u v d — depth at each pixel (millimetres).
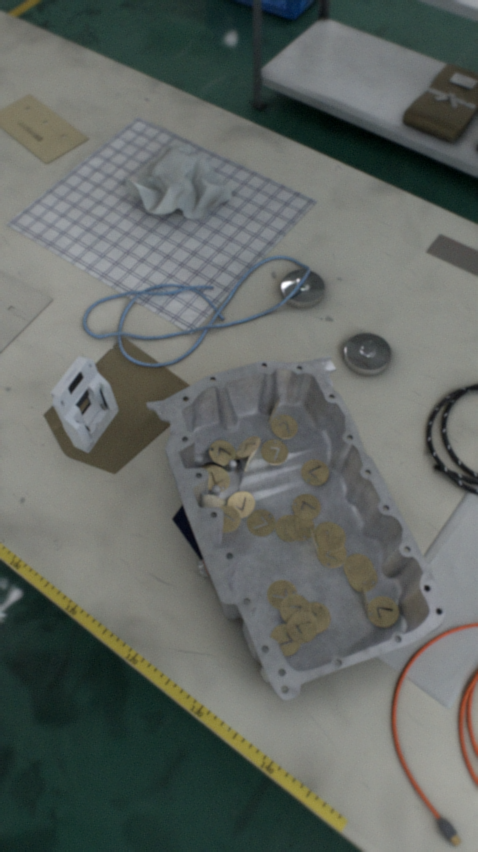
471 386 964
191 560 861
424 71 2499
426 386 981
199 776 1494
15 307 1069
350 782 733
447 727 758
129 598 838
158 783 1488
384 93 2439
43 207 1180
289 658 794
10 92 1346
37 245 1136
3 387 997
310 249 1118
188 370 1004
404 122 2333
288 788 731
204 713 771
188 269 1101
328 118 2591
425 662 792
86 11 2998
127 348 1025
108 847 1430
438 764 740
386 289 1072
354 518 876
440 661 792
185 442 824
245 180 1202
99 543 875
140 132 1273
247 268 1099
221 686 785
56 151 1251
